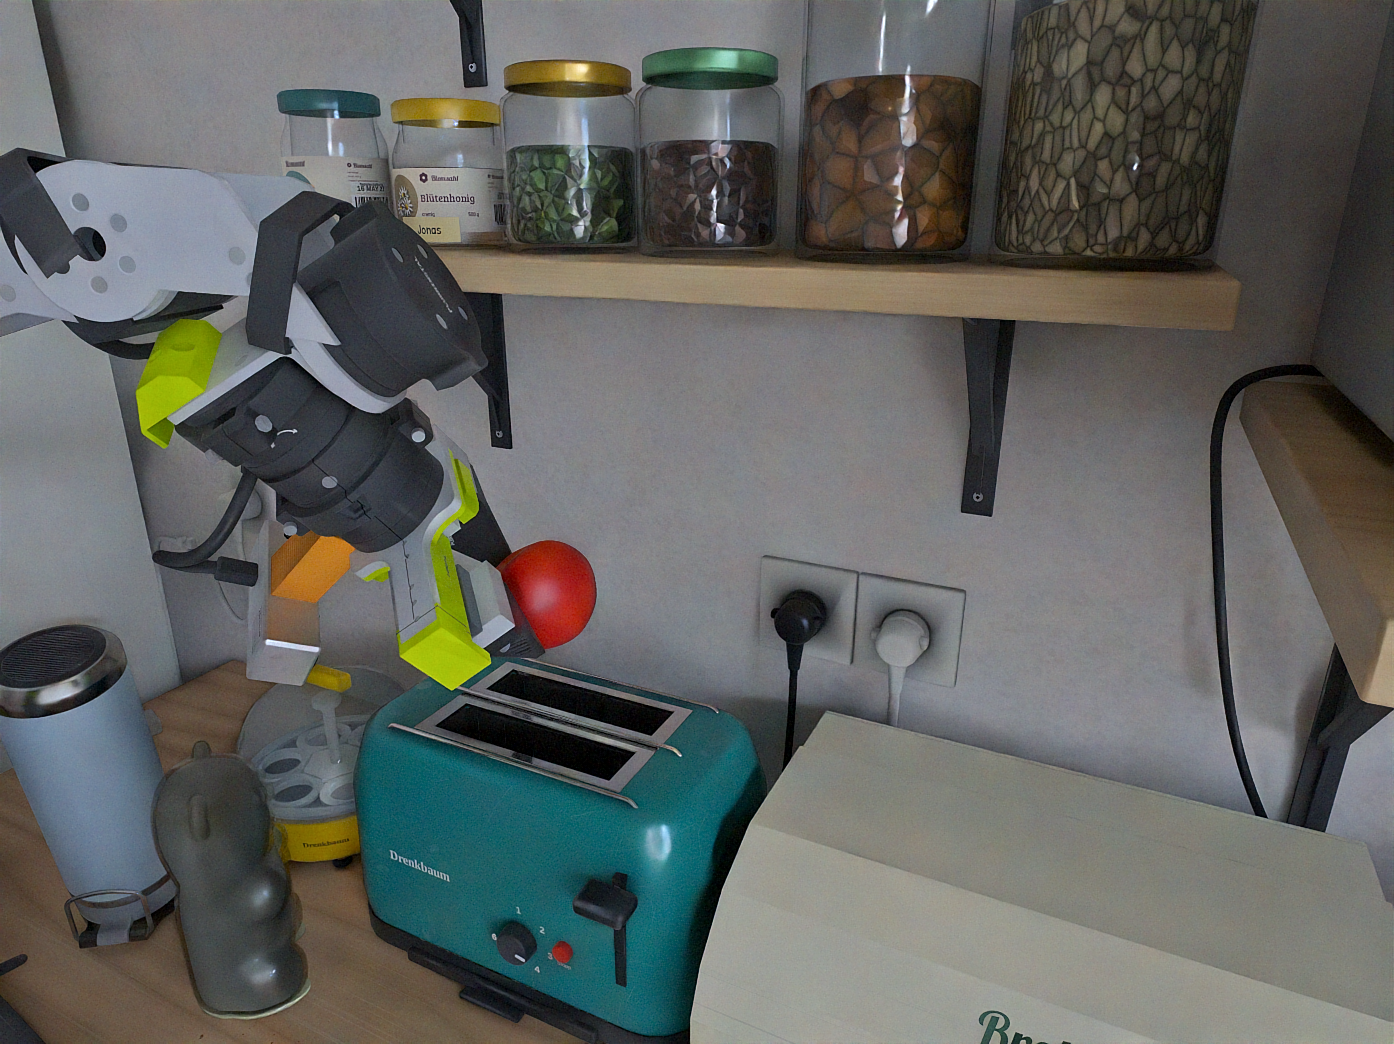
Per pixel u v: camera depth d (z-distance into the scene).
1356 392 0.389
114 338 0.335
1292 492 0.358
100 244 0.332
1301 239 0.508
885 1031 0.459
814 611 0.691
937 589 0.659
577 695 0.672
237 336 0.353
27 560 0.904
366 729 0.624
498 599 0.397
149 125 0.889
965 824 0.544
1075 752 0.658
